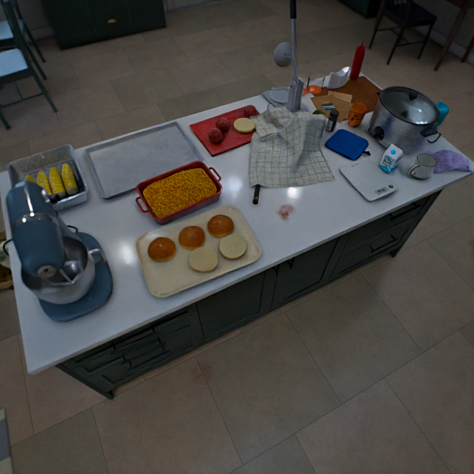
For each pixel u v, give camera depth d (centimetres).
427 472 166.2
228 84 352.8
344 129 171.1
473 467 167.4
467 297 220.9
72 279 115.8
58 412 178.4
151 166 153.3
